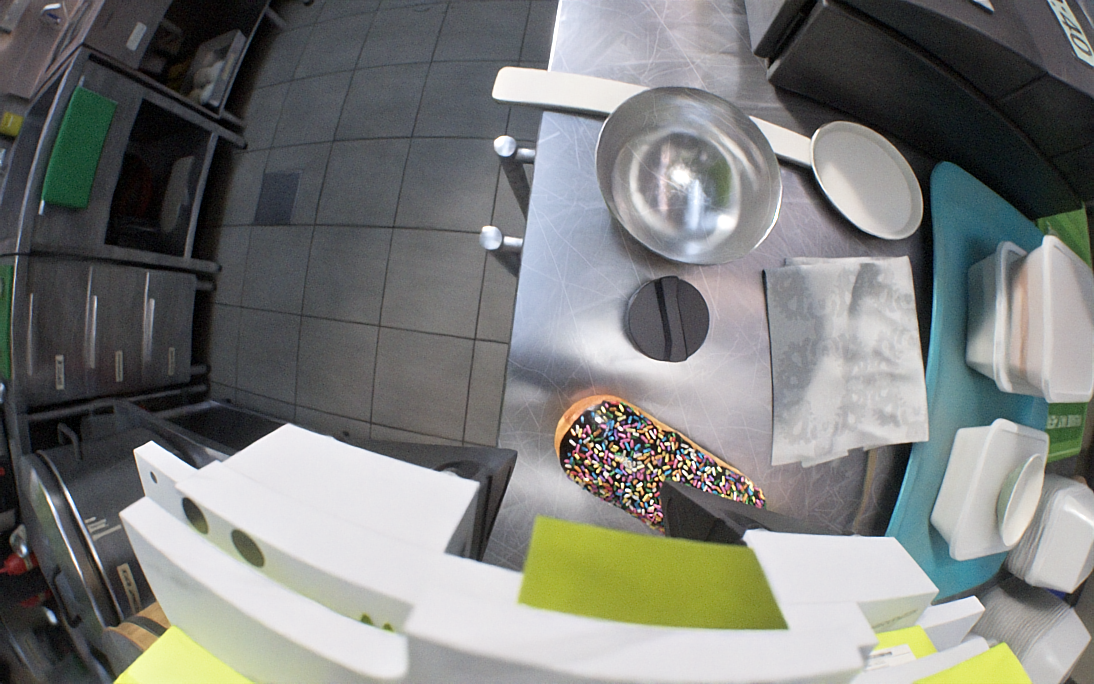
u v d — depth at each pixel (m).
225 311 1.226
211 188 1.215
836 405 0.238
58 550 0.292
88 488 0.405
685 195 0.244
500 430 0.268
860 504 0.233
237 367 1.231
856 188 0.227
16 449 0.413
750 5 0.204
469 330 1.133
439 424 1.157
